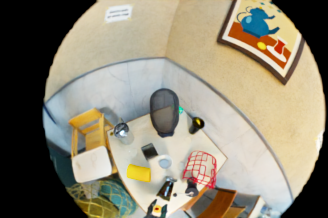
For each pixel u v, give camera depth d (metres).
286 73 0.124
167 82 0.869
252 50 0.208
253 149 0.368
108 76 0.481
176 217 0.473
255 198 0.323
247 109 0.354
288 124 0.171
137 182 0.306
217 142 0.608
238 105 0.390
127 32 0.323
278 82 0.179
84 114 0.326
